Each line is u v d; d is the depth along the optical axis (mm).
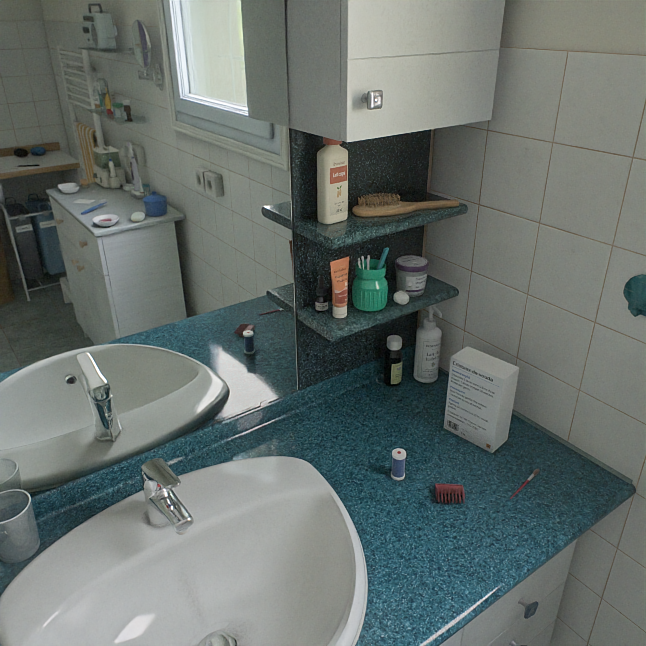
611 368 1116
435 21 971
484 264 1299
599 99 994
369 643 863
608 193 1026
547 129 1086
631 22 927
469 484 1147
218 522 1054
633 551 1189
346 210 1149
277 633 1009
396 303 1267
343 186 1120
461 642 1099
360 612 891
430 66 1000
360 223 1141
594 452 1200
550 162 1100
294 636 991
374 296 1210
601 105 994
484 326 1350
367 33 905
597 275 1086
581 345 1155
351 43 895
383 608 913
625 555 1208
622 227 1023
